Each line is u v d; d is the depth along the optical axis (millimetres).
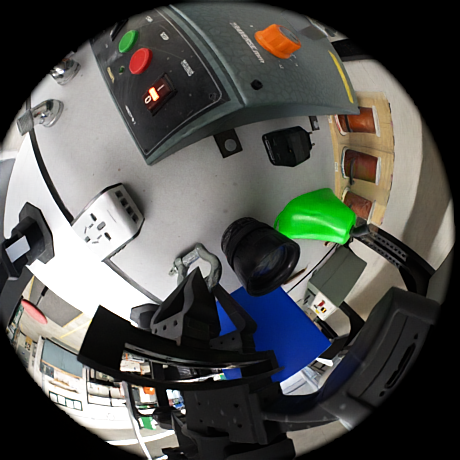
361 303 555
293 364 111
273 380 103
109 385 1254
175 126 60
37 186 94
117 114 70
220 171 144
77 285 258
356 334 424
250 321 90
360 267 334
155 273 175
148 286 180
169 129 63
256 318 200
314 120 141
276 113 78
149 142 76
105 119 66
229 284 247
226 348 77
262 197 182
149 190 125
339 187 241
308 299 477
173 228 156
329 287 370
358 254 531
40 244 131
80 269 248
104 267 283
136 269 160
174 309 88
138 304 389
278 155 142
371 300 447
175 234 160
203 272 207
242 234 140
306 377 1928
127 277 160
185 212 152
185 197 144
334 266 414
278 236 119
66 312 776
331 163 209
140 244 148
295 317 170
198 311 63
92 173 88
